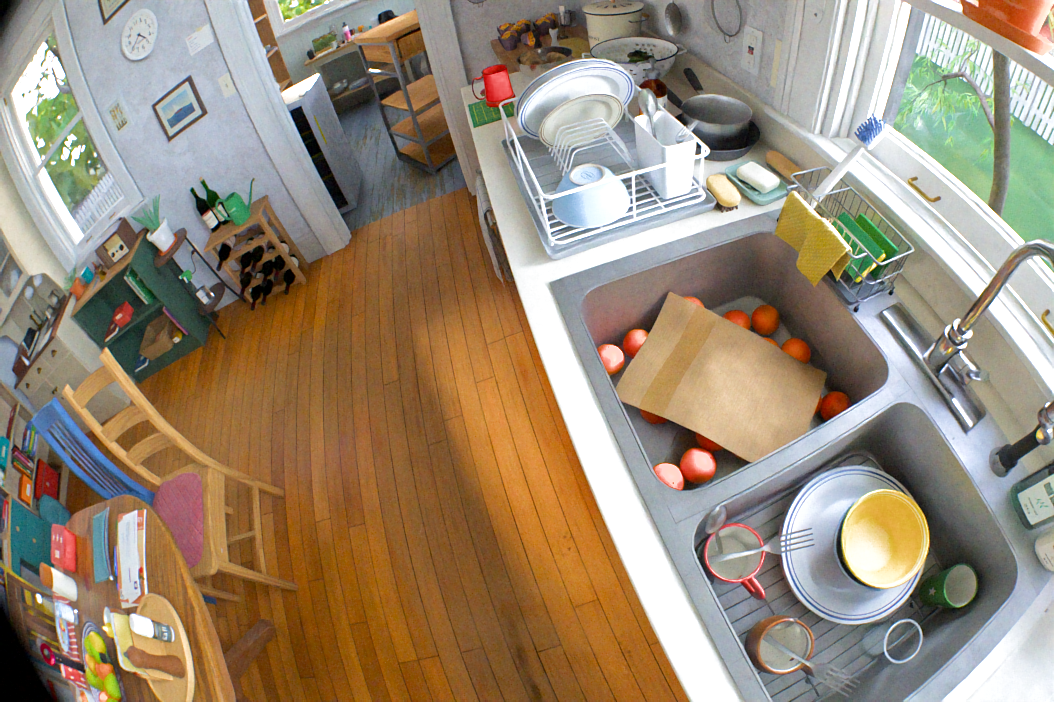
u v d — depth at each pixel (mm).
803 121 826
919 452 582
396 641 1030
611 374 805
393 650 1008
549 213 834
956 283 582
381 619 1072
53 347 829
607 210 757
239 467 1360
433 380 1660
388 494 1360
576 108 839
